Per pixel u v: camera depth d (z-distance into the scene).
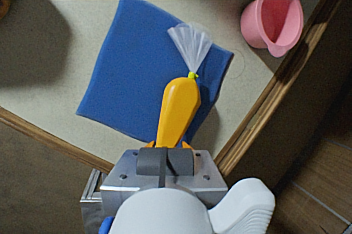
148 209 0.086
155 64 0.280
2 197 0.978
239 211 0.088
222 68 0.311
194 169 0.150
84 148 0.295
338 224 1.030
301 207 1.336
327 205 1.162
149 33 0.261
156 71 0.284
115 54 0.258
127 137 0.309
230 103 0.342
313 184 1.350
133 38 0.258
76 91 0.261
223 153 0.380
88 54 0.249
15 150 0.915
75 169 1.058
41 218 1.106
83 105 0.269
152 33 0.262
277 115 1.356
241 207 0.087
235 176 1.451
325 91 1.444
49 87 0.248
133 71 0.274
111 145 0.306
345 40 1.322
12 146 0.903
